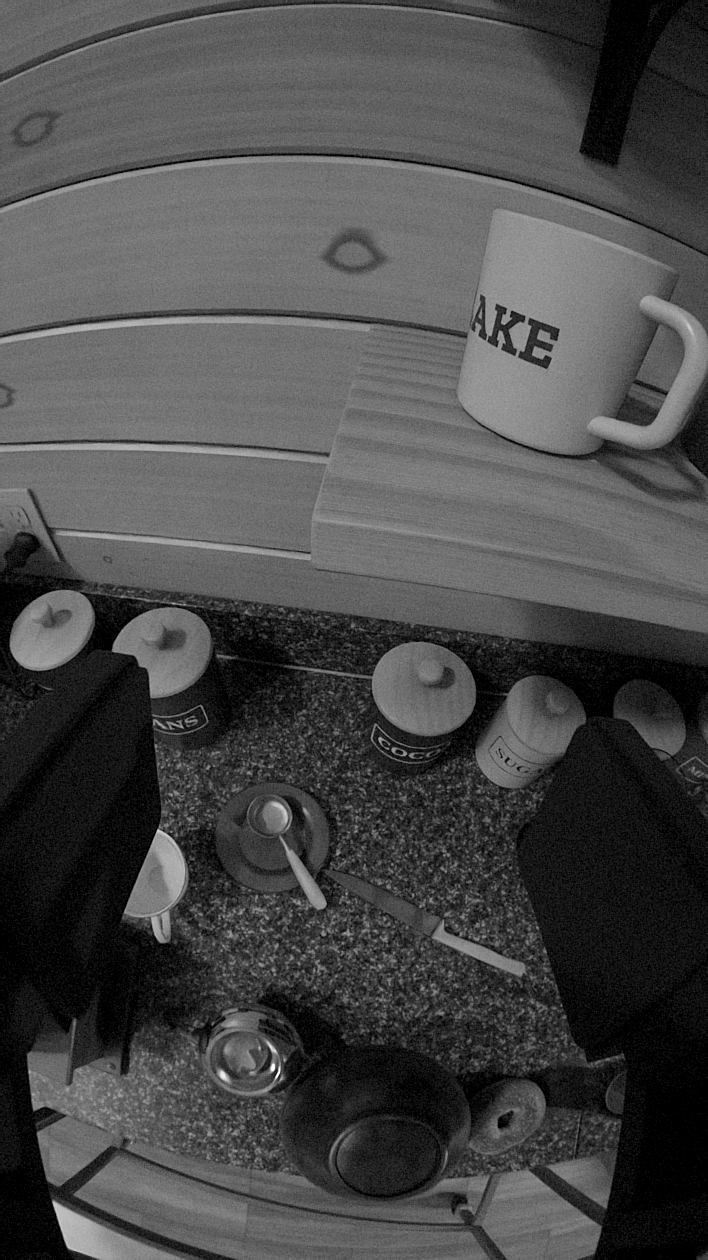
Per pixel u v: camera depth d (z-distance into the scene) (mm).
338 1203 644
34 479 403
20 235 201
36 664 407
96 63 99
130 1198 538
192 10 79
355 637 543
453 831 502
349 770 534
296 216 218
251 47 113
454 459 176
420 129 165
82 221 204
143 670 56
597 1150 268
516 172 181
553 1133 290
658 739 451
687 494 192
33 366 299
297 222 222
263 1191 648
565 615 508
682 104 106
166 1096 292
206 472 396
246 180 196
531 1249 491
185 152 174
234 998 371
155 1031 335
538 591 163
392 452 174
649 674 549
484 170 185
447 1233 570
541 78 121
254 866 451
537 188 194
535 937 434
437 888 462
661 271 114
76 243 218
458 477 169
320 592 518
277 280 256
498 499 163
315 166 189
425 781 535
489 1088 319
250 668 599
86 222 205
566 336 143
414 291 258
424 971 408
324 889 451
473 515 156
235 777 513
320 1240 542
